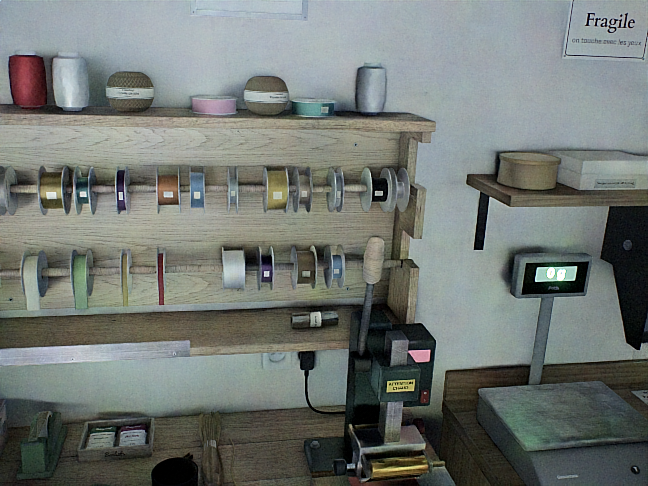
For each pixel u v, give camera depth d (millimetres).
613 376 1706
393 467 1116
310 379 1560
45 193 1197
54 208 1226
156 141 1311
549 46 1420
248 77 1320
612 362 1700
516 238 1549
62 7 1218
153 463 1346
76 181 1220
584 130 1497
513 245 1553
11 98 1249
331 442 1394
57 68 1141
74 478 1291
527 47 1411
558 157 1367
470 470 1494
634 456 1308
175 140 1317
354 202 1430
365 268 1070
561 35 1418
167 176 1258
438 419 1666
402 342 1106
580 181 1339
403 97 1393
